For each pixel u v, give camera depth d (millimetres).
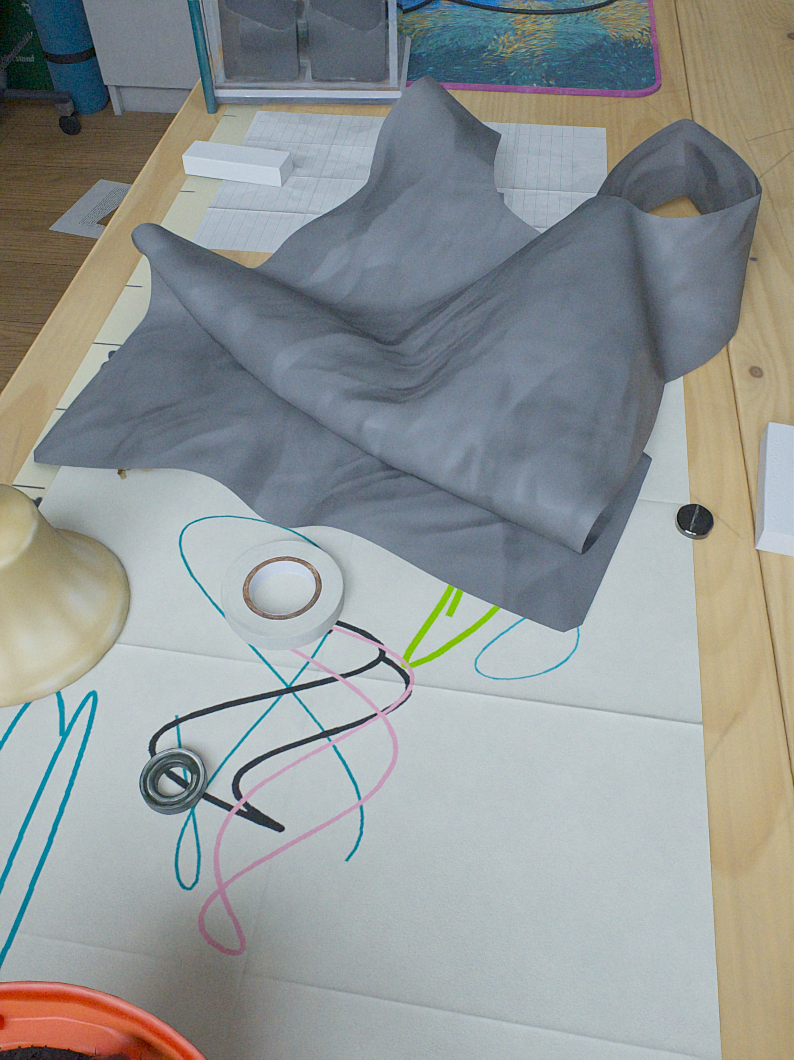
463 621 344
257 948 269
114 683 329
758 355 443
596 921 272
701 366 438
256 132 599
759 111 606
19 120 2229
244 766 307
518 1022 255
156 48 2078
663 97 622
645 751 308
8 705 322
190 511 382
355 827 293
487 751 309
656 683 325
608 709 318
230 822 294
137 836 292
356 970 265
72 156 2108
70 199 1984
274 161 548
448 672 329
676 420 413
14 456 407
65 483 394
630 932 270
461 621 344
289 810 297
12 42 2248
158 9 2011
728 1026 255
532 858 285
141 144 2139
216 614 348
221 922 274
